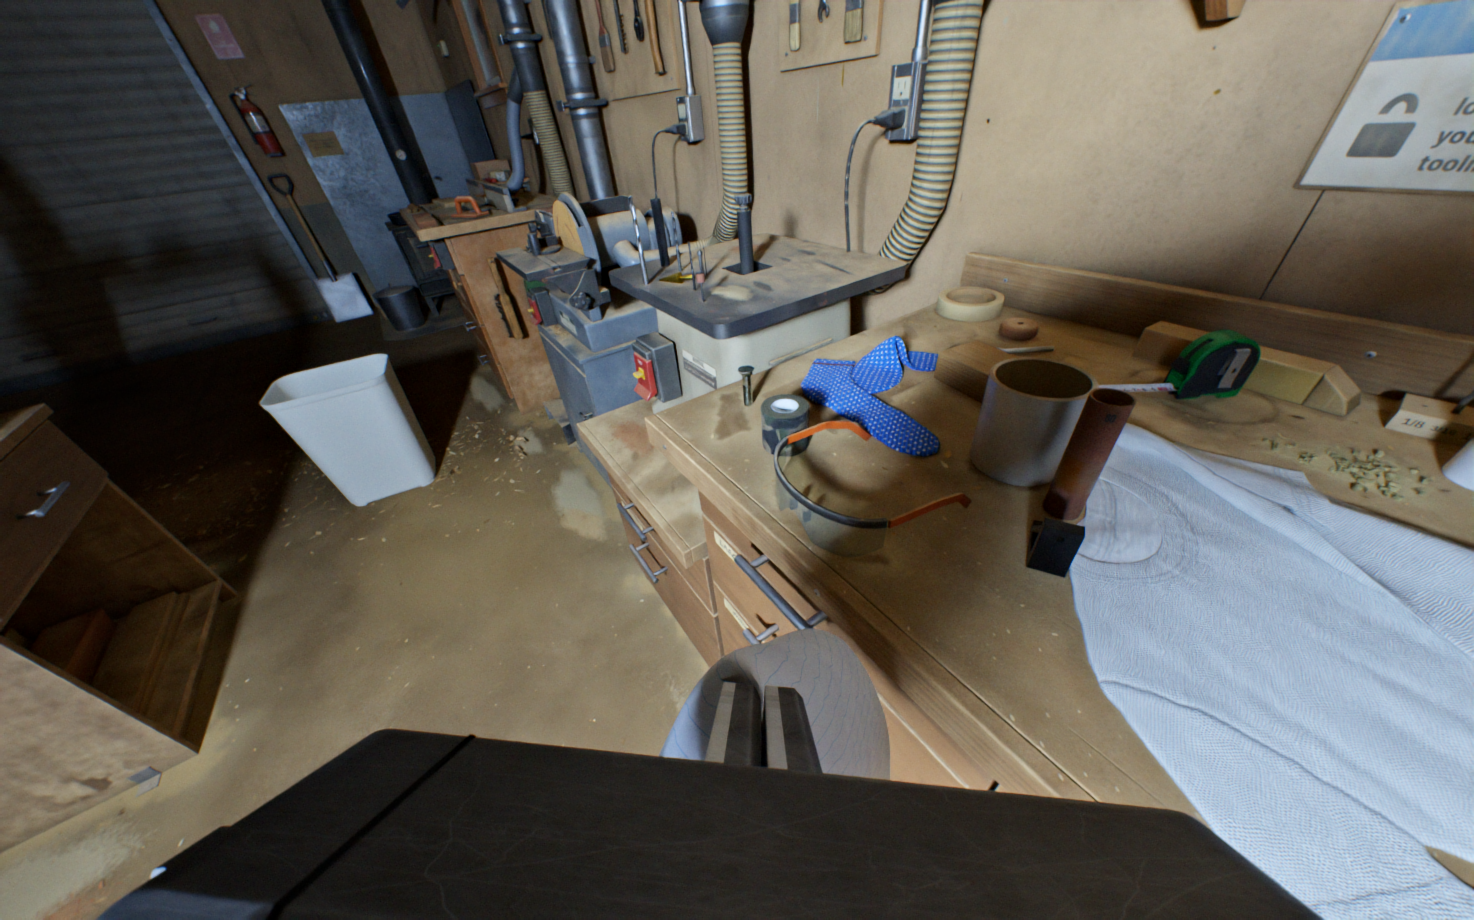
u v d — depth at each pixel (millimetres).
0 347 3188
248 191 3488
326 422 1711
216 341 3739
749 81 1123
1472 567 327
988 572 377
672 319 882
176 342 3632
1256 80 517
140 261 3355
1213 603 335
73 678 984
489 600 1492
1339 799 244
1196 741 269
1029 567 371
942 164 730
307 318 3976
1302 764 257
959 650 328
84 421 2841
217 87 3235
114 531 1351
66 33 2827
